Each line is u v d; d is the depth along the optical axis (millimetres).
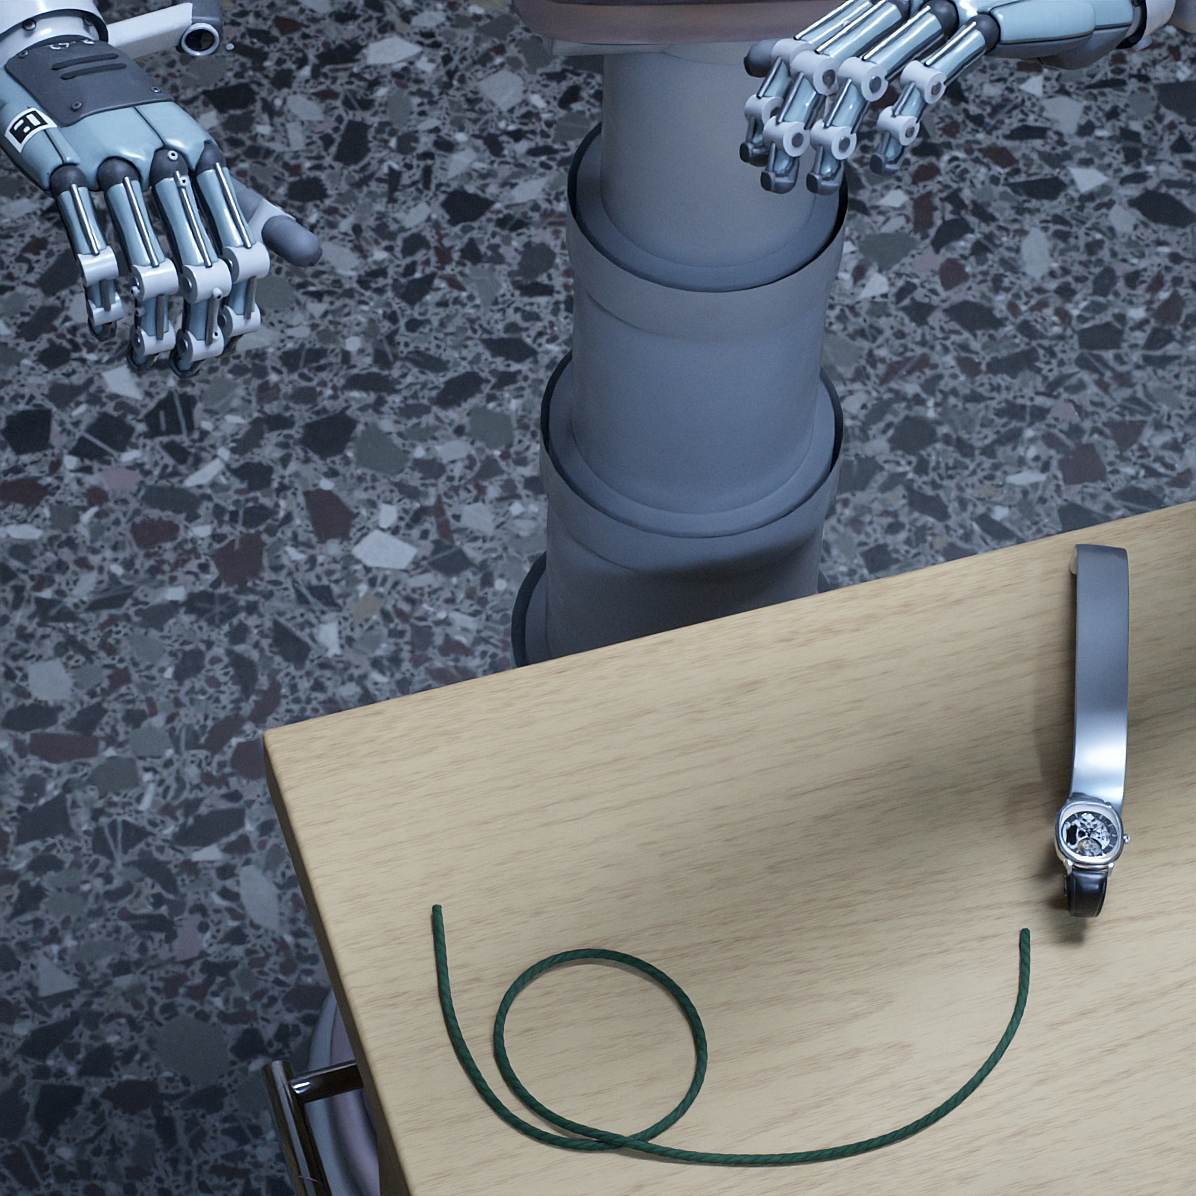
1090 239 2586
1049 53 976
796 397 1516
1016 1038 1290
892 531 2412
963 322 2532
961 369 2505
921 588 1418
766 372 1484
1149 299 2551
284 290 2535
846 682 1388
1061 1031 1293
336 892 1322
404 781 1354
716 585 1575
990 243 2581
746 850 1338
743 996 1299
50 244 2557
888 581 1419
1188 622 1410
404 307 2528
